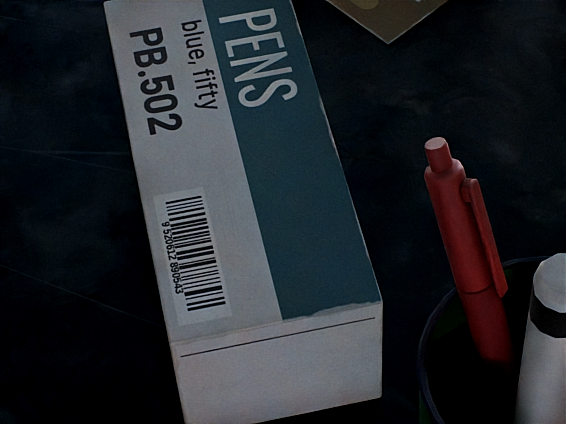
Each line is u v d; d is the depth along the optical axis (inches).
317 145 20.98
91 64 25.41
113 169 23.99
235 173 20.75
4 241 23.22
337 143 24.10
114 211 23.48
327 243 19.95
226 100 21.57
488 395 20.98
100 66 25.37
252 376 20.09
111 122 24.60
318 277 19.63
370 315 19.54
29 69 25.40
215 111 21.45
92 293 22.56
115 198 23.63
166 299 19.53
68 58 25.52
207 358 19.53
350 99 24.65
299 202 20.39
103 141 24.36
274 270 19.73
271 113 21.38
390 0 25.94
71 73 25.30
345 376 20.57
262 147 21.01
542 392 16.97
